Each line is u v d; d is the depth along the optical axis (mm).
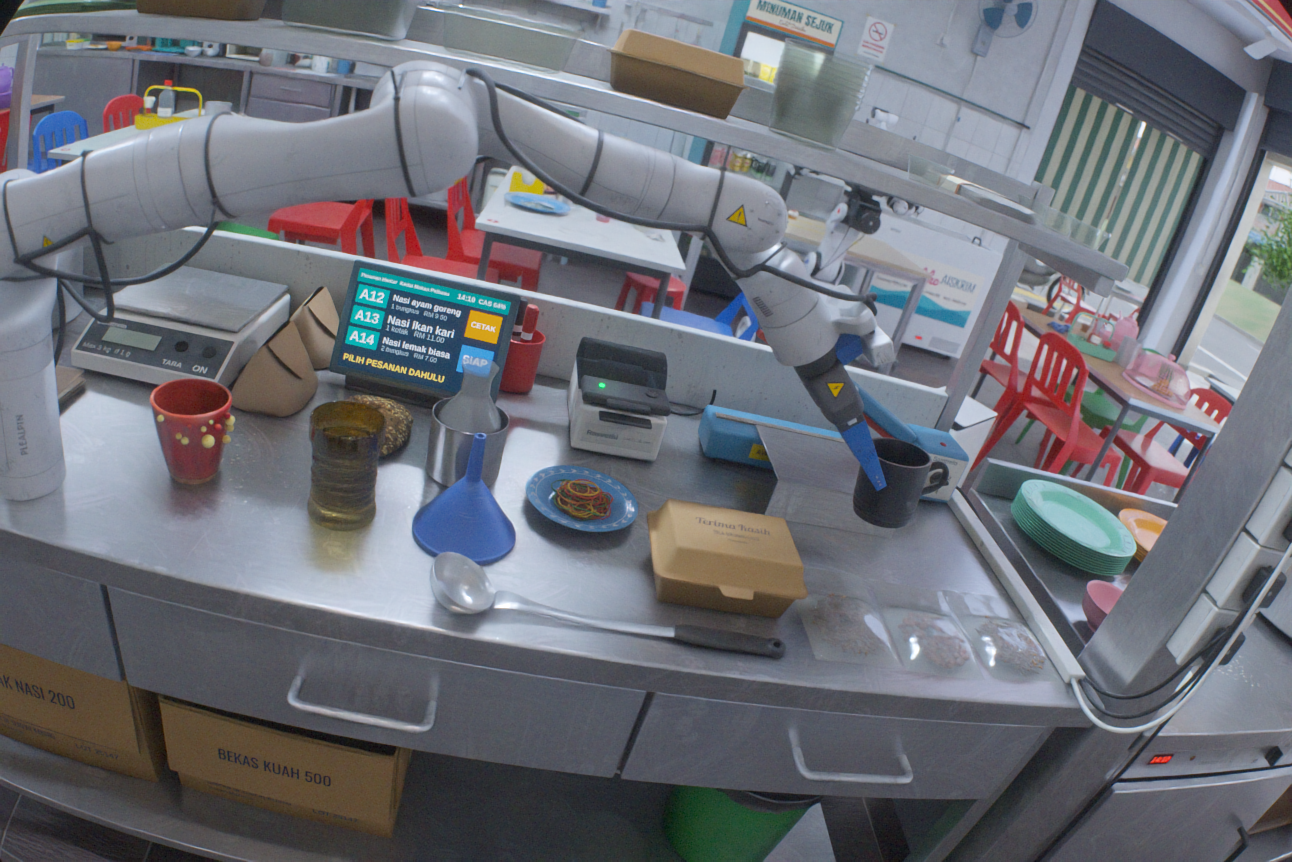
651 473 1060
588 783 1310
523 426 1079
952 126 5130
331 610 678
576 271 4792
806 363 806
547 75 826
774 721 802
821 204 5386
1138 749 906
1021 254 1183
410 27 962
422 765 1245
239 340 953
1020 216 949
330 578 711
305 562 720
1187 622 770
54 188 507
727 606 829
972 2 4674
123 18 698
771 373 1268
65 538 632
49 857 996
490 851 1136
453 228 3020
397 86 532
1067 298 7550
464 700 755
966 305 5176
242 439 864
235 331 951
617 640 751
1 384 584
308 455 876
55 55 3770
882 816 1671
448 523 787
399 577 742
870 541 1056
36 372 611
